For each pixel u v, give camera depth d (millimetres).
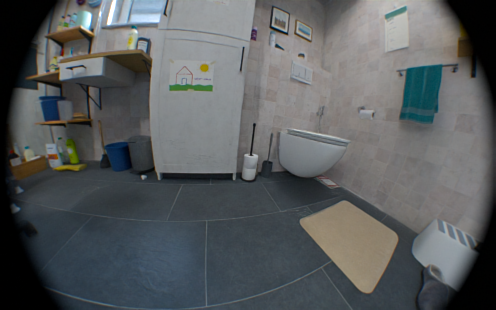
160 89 549
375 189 666
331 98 1069
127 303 128
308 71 912
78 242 184
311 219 530
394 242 331
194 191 683
